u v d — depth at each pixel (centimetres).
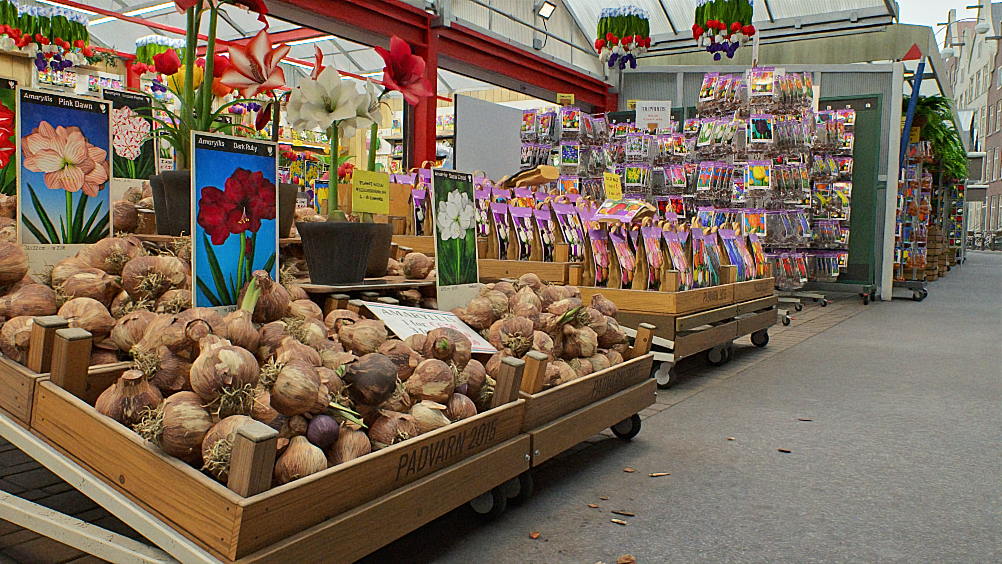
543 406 171.3
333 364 142.0
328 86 192.6
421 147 625.2
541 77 777.7
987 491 191.1
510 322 178.9
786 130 535.2
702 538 157.3
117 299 151.0
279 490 104.0
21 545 146.4
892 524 167.5
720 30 628.5
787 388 314.3
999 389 322.8
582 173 663.5
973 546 156.5
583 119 641.6
